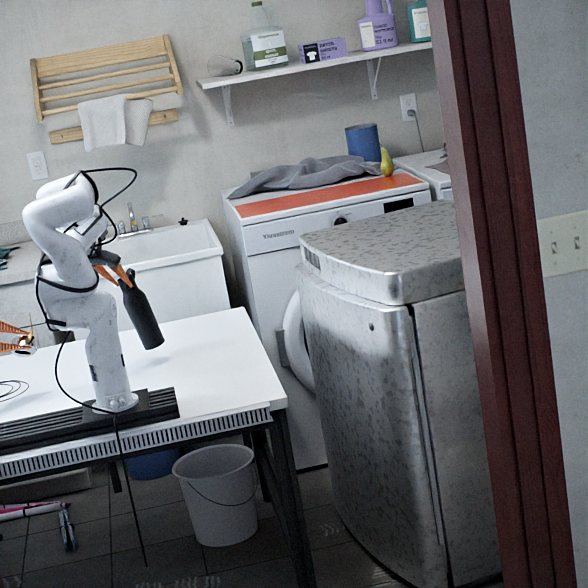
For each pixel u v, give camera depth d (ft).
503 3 6.793
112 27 15.400
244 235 13.583
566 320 7.385
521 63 6.956
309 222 13.668
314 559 12.264
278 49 15.124
